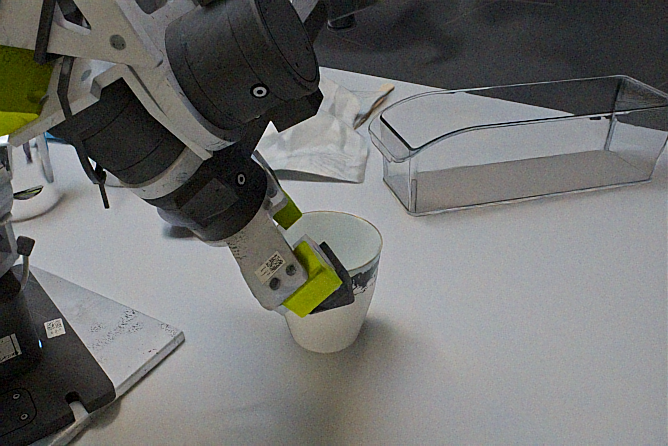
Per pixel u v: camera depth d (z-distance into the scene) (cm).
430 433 37.8
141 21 24.4
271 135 72.2
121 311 45.8
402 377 41.8
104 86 25.2
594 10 78.3
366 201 62.8
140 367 40.9
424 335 45.5
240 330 45.6
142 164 28.2
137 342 43.0
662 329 46.5
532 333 45.8
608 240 57.2
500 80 88.4
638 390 41.1
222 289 49.8
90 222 58.4
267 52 23.9
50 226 57.7
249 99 25.6
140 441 36.9
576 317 47.5
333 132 72.2
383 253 54.7
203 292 49.4
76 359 40.2
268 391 40.5
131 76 24.8
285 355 43.4
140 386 40.7
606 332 46.1
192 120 25.5
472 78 90.4
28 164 56.2
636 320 47.3
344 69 100.3
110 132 26.5
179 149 28.7
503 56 86.6
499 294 49.9
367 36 95.5
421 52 92.4
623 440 37.5
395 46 94.0
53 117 25.4
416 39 91.8
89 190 63.9
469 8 85.9
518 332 45.9
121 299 48.5
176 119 25.5
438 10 88.2
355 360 43.1
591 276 52.2
